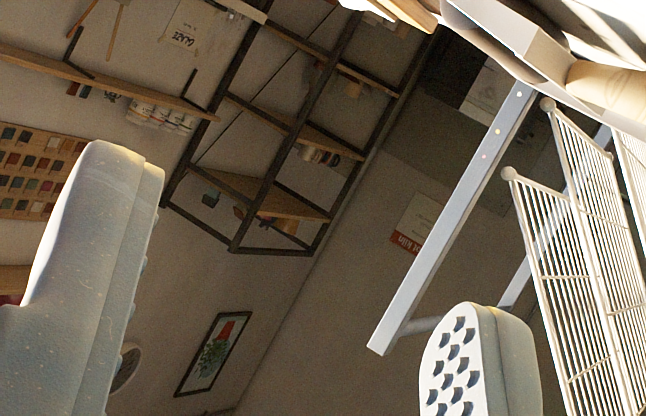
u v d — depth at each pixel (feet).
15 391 0.340
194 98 14.447
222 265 18.044
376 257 21.342
